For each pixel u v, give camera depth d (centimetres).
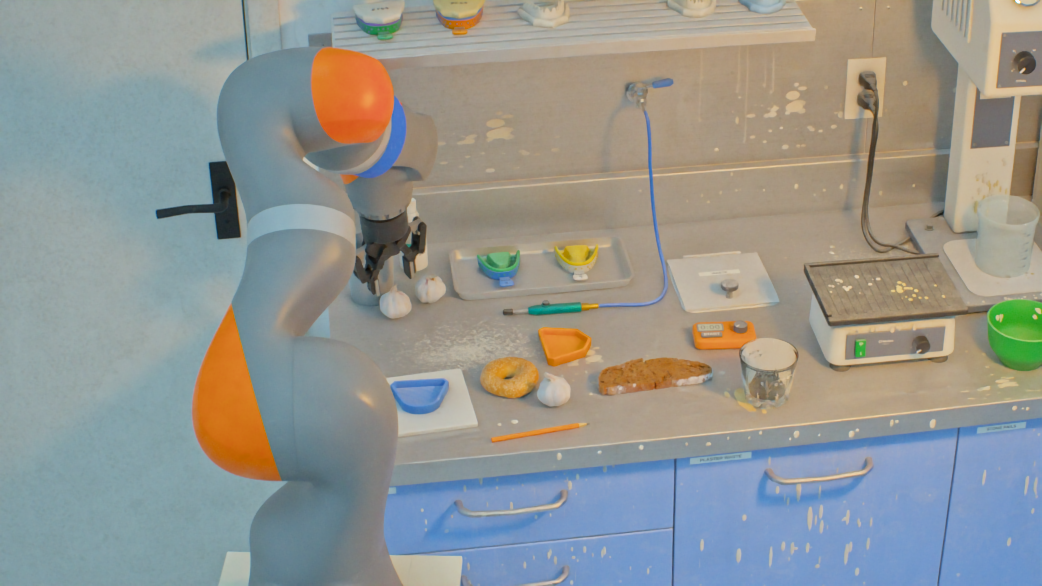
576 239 315.4
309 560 218.0
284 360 210.0
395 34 286.4
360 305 300.1
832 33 313.6
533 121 311.7
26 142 296.1
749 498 281.8
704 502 280.5
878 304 282.3
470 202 314.9
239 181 225.5
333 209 221.6
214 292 317.5
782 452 278.4
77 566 342.2
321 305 222.1
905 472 285.1
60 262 308.6
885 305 282.2
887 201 330.5
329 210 221.1
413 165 264.8
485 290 304.2
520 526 276.4
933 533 292.9
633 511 278.9
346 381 210.3
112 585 346.0
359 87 227.9
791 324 296.8
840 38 314.3
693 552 285.3
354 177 270.1
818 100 319.8
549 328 291.9
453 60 280.8
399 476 264.6
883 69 318.4
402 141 257.5
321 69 227.0
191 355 323.1
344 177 272.0
